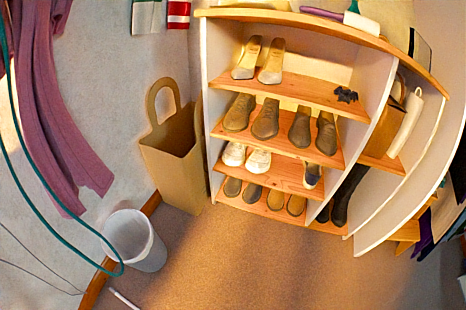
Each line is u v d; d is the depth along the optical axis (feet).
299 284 1.912
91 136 1.433
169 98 2.610
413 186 1.310
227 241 2.490
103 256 1.685
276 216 2.673
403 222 1.321
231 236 2.562
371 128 1.270
